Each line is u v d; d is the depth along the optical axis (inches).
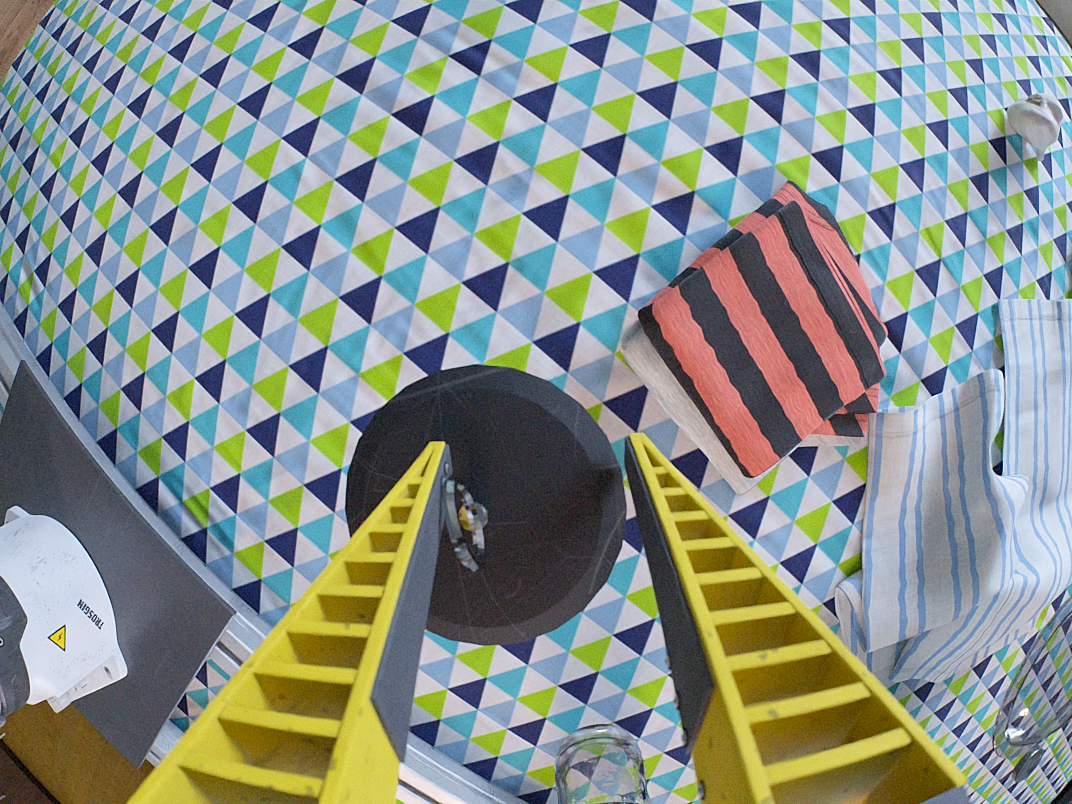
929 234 13.05
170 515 14.87
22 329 14.27
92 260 13.88
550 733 15.39
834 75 12.53
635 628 14.82
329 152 13.36
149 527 13.09
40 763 57.35
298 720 2.43
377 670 2.85
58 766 56.74
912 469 13.52
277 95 13.13
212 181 13.51
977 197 12.75
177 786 1.98
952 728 15.31
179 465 14.64
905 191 12.92
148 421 14.50
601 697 15.16
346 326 13.96
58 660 10.84
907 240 13.12
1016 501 11.56
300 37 12.86
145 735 14.22
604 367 13.91
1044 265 12.87
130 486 14.81
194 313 14.03
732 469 13.71
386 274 13.76
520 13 12.67
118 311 14.08
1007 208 12.71
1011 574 12.02
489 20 12.73
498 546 5.83
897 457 13.38
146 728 14.15
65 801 58.57
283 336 14.04
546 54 12.84
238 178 13.49
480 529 5.60
